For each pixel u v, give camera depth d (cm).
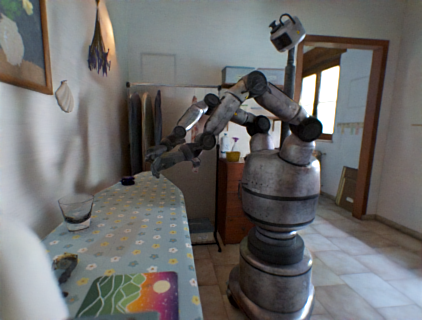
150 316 22.3
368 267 185.1
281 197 99.2
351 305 145.1
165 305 35.6
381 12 241.8
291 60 107.3
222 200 221.8
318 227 259.0
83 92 107.0
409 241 229.1
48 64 73.7
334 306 144.1
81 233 59.6
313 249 211.7
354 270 181.0
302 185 99.2
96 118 124.9
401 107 249.8
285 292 106.0
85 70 109.6
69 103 87.6
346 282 166.7
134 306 35.4
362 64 300.6
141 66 219.0
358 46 248.8
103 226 64.0
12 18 58.5
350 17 238.2
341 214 299.2
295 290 106.5
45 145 74.8
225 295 152.3
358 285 163.7
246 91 80.4
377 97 256.3
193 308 35.6
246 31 226.7
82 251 51.1
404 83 246.3
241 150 245.9
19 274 12.9
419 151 231.8
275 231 113.7
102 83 136.1
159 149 92.5
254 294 112.8
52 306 14.4
